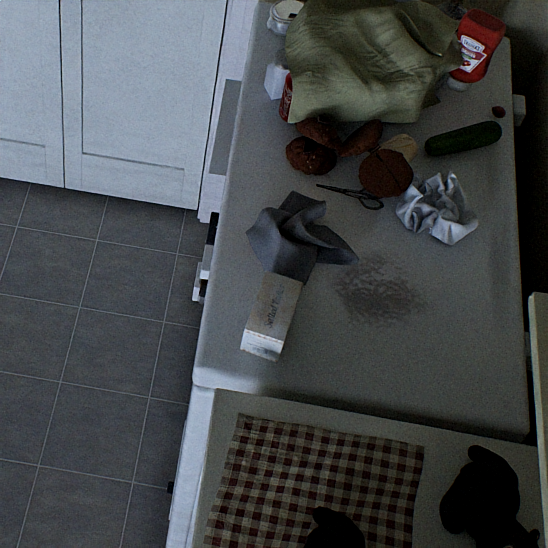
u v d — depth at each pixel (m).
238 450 1.563
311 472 1.549
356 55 2.004
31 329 2.716
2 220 2.923
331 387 1.695
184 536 2.254
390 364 1.728
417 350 1.748
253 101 2.073
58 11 2.465
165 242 2.911
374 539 1.495
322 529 1.462
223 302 1.781
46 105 2.725
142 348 2.701
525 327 2.108
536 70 2.351
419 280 1.834
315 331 1.757
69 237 2.901
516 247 1.893
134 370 2.661
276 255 1.816
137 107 2.687
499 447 1.595
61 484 2.468
